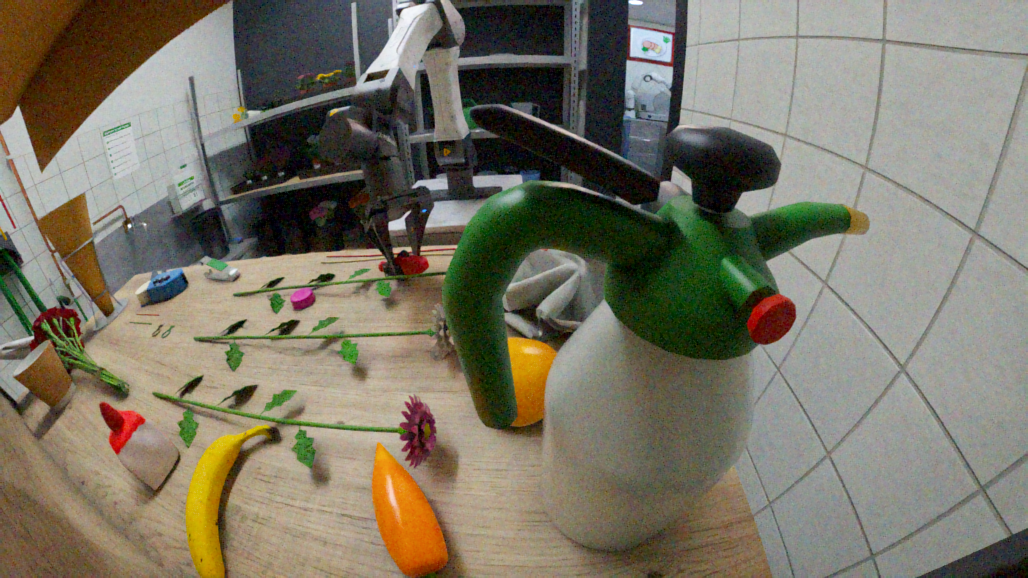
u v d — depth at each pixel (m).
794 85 0.286
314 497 0.212
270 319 0.407
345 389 0.313
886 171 0.182
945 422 0.110
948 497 0.082
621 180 0.093
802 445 0.312
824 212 0.099
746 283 0.082
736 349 0.098
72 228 0.235
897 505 0.137
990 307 0.076
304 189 2.156
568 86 1.824
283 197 2.173
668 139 0.096
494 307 0.122
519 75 1.802
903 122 0.142
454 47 0.506
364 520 0.203
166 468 0.178
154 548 0.110
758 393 0.426
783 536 0.298
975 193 0.081
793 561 0.258
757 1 0.286
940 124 0.099
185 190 1.229
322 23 1.446
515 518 0.215
